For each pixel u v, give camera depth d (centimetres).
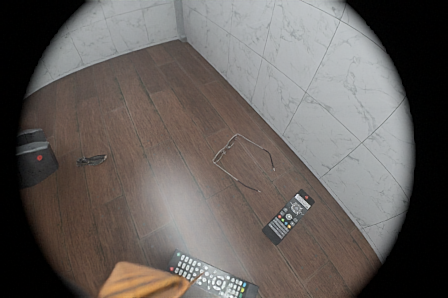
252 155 53.6
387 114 26.8
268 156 53.5
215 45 68.2
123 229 41.4
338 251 39.4
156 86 69.8
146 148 54.0
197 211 44.4
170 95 67.0
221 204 45.4
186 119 60.6
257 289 33.9
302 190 46.4
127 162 51.2
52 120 59.8
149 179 48.6
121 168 50.1
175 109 63.1
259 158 53.1
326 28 29.8
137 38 81.5
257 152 54.2
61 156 51.6
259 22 43.7
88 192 45.9
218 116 61.8
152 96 66.5
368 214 38.0
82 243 38.9
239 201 46.0
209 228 42.3
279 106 51.9
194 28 77.1
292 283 36.0
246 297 33.0
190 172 50.0
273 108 54.7
